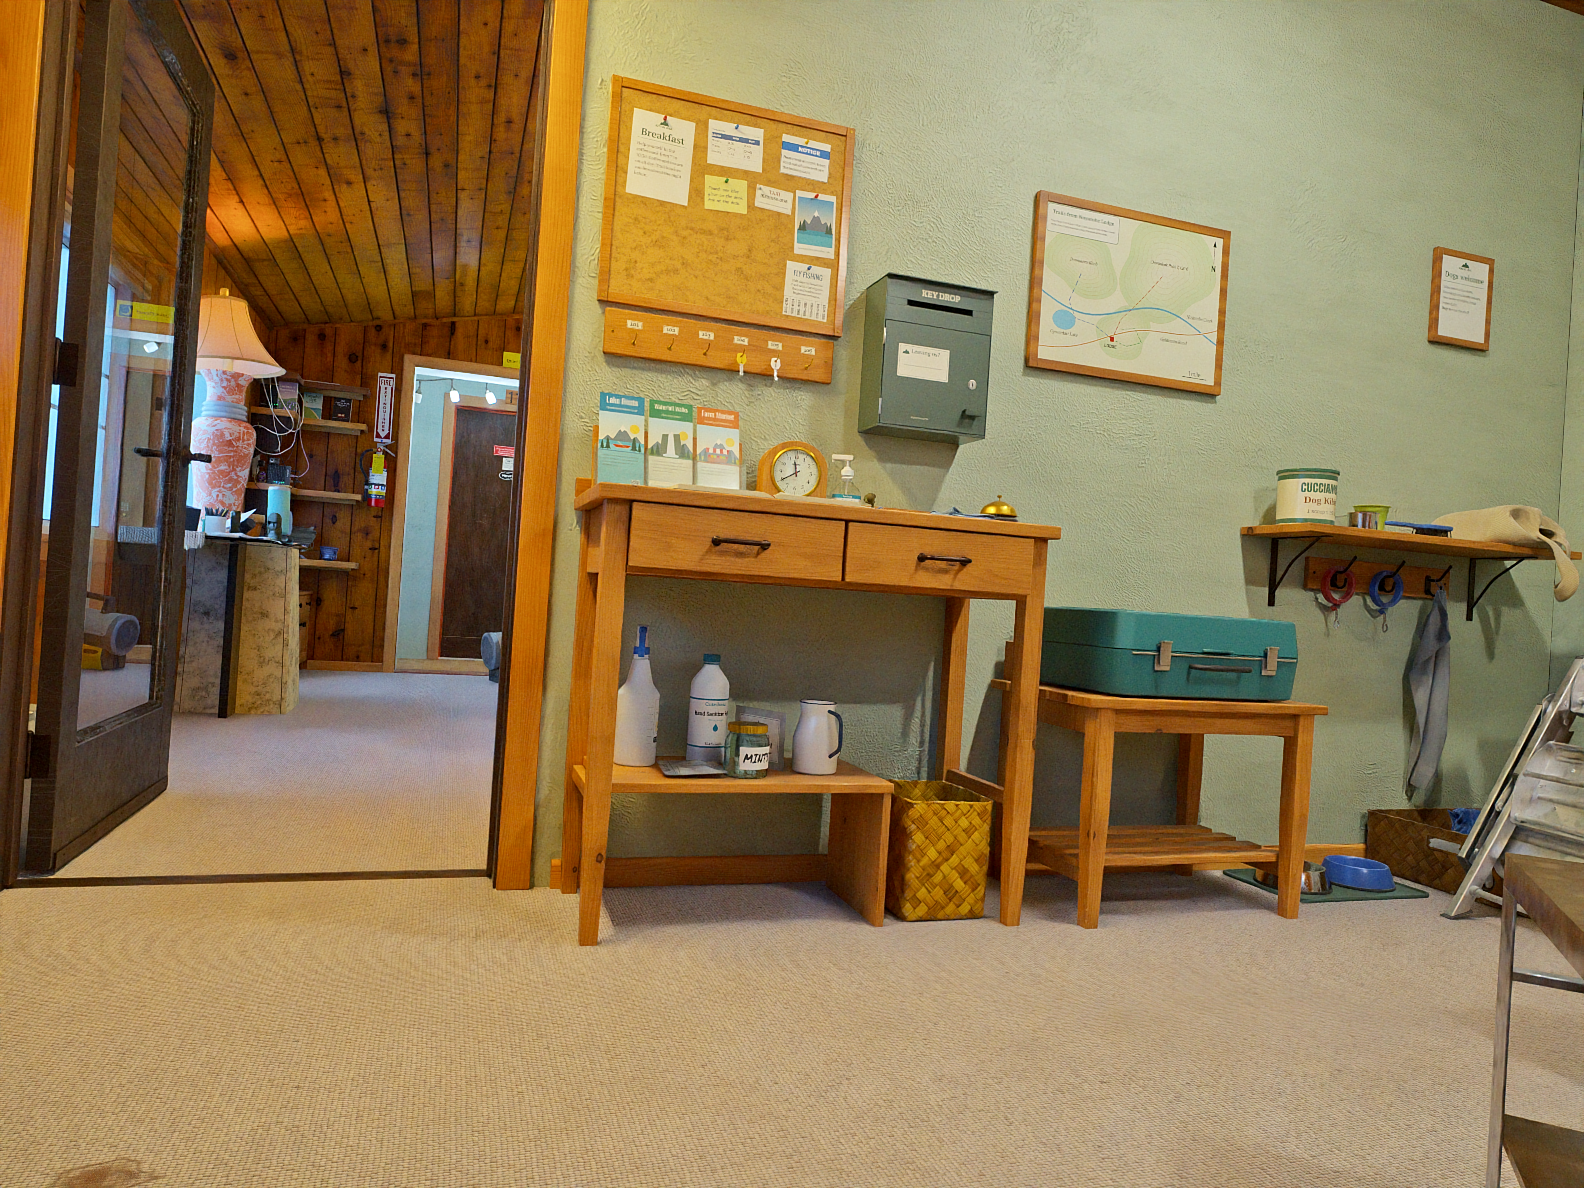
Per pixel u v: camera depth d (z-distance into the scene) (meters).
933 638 2.546
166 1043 1.411
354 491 6.795
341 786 3.159
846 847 2.294
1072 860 2.255
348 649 6.796
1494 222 3.137
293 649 4.770
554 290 2.223
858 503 2.067
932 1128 1.316
